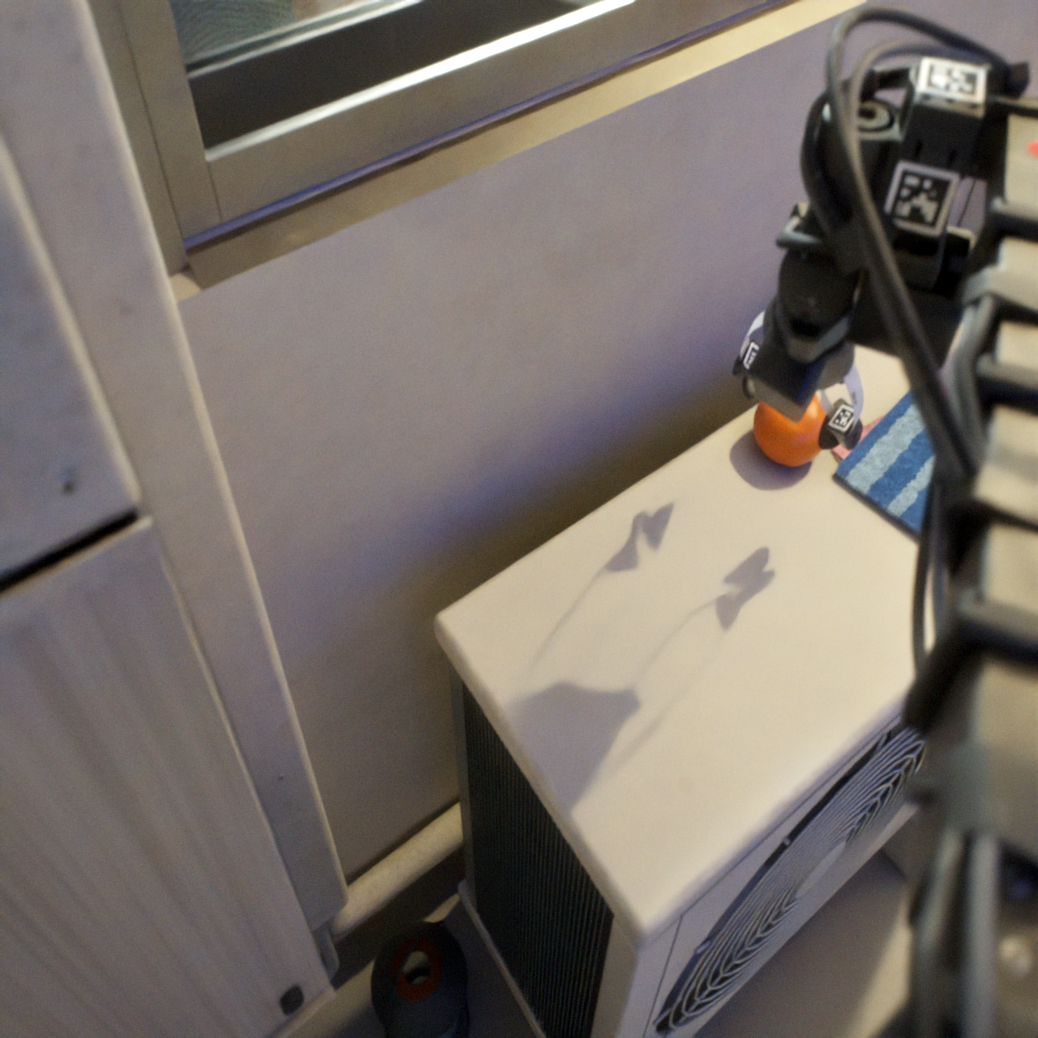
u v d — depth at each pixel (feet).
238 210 1.936
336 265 2.029
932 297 1.503
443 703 3.410
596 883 2.100
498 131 2.202
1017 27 3.294
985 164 1.544
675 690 2.332
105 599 1.091
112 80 1.615
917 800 0.821
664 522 2.665
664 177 2.551
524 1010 3.422
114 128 1.403
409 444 2.504
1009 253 1.237
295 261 1.958
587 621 2.459
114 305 1.555
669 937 2.133
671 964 2.338
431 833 3.755
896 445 2.813
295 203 2.014
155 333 1.631
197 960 1.721
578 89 2.321
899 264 1.511
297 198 2.016
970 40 1.402
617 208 2.500
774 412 2.733
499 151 2.170
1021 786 0.729
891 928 4.015
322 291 2.045
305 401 2.190
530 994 3.341
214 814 1.486
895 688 2.335
